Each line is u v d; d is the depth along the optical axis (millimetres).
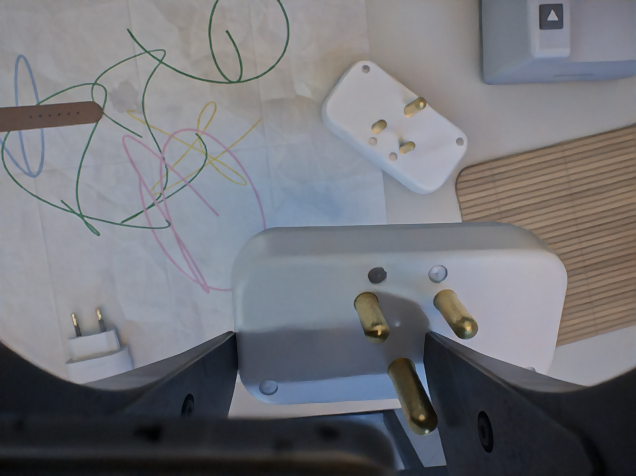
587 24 322
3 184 363
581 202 399
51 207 368
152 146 370
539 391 77
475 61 384
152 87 366
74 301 375
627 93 397
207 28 365
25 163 363
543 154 393
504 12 337
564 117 395
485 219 394
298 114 376
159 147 370
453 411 122
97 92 363
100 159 367
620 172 400
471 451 109
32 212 367
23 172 364
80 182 368
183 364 106
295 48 372
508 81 371
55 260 371
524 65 325
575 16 321
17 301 372
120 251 375
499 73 353
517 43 323
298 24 370
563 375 416
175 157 372
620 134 397
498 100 389
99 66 361
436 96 384
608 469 59
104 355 360
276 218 383
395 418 1144
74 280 374
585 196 399
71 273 373
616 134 396
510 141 393
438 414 137
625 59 327
